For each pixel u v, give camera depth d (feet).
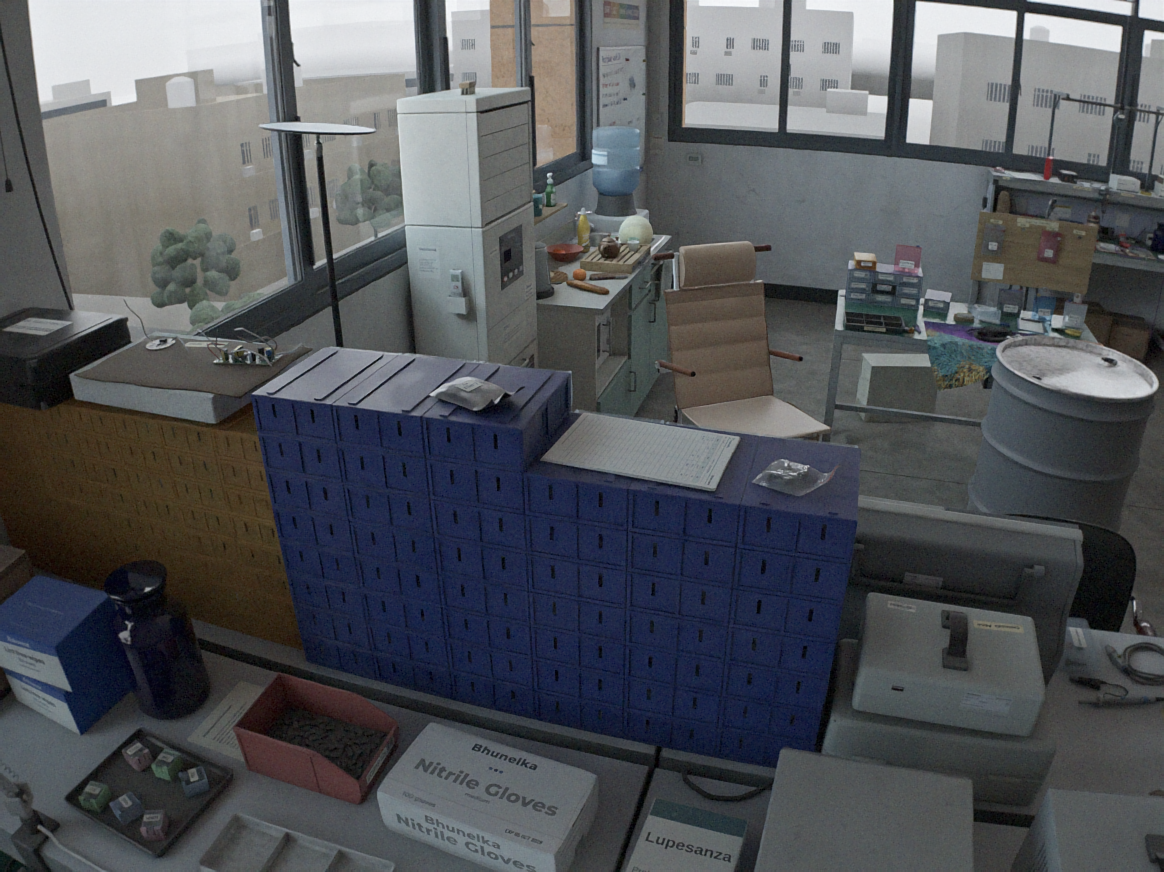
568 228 15.501
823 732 3.295
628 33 17.758
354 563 3.430
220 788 3.047
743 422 11.429
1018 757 2.843
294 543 3.500
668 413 15.103
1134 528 11.353
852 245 20.091
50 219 4.716
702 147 20.193
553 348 11.982
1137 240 17.290
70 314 4.119
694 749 3.315
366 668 3.706
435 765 2.982
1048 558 3.317
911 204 19.222
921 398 14.504
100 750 3.216
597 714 3.388
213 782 3.103
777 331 18.982
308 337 8.309
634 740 3.382
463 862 2.833
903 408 14.594
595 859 2.848
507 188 9.921
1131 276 18.140
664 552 2.950
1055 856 2.225
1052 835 2.300
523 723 3.488
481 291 9.712
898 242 19.703
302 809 3.023
